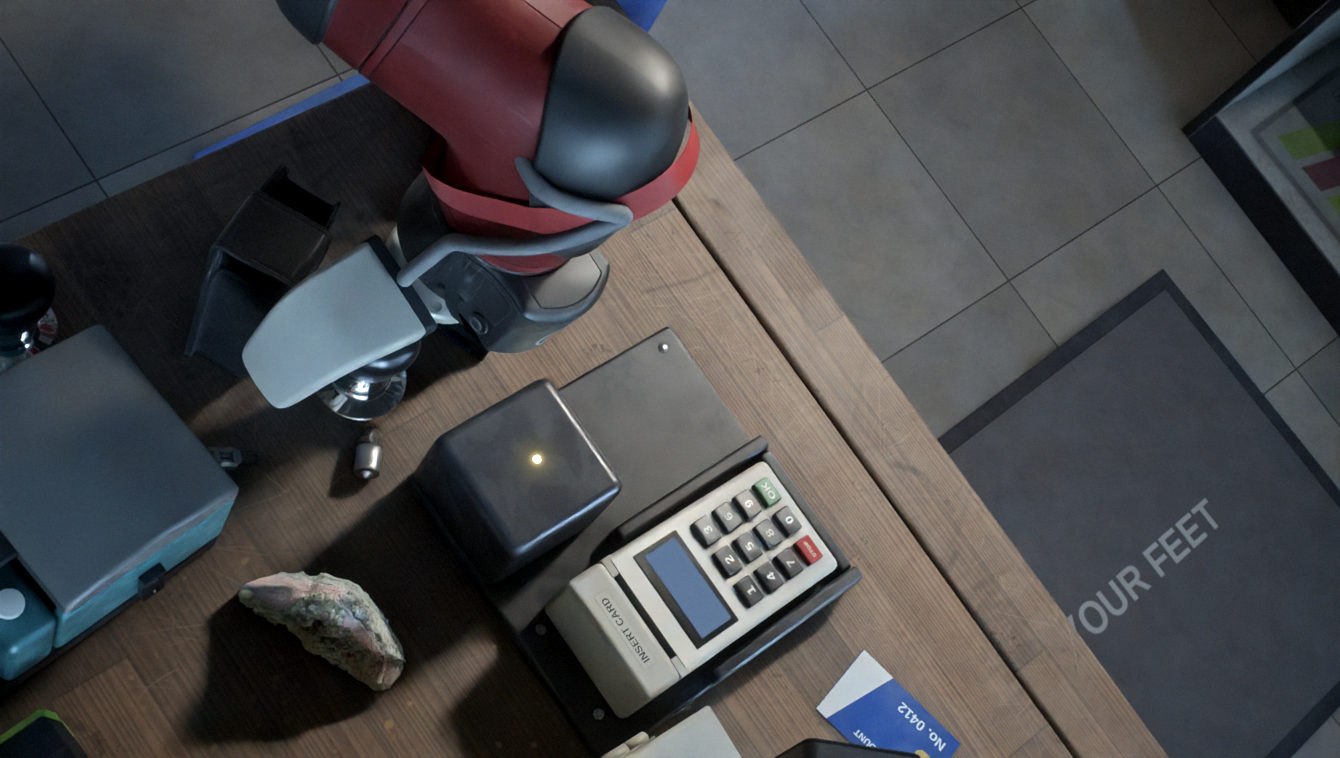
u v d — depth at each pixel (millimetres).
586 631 1058
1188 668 2376
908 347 2418
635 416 1166
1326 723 2428
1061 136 2656
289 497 1075
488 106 806
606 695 1078
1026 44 2701
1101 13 2781
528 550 1040
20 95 2109
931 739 1163
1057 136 2654
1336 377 2669
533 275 907
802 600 1158
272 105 2219
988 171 2582
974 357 2450
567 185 821
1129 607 2380
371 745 1037
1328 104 2773
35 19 2151
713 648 1074
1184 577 2429
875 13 2619
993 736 1181
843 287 2418
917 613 1196
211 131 2177
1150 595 2399
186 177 1129
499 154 822
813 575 1135
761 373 1223
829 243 2437
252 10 2259
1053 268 2557
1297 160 2704
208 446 1069
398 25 791
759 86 2495
